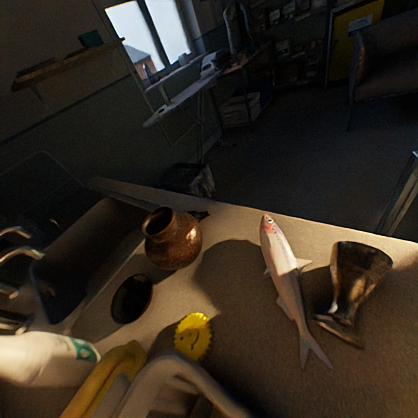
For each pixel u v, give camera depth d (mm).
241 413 130
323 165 1660
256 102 2528
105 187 903
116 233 895
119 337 344
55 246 715
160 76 1968
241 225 420
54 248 714
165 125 2114
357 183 1397
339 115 2110
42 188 1368
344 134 1847
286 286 279
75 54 1220
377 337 222
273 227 344
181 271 394
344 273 236
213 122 2778
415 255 263
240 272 343
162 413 248
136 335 335
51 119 1334
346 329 201
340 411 196
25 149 1259
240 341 270
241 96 2742
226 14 1958
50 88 1299
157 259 333
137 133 1867
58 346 279
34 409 313
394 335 218
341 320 213
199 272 376
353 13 2052
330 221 1268
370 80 1538
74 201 941
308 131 2122
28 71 1051
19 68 1168
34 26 1185
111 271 472
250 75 3349
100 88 1538
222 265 368
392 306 236
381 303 242
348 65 2373
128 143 1814
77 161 1508
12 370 230
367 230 1138
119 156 1769
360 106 2077
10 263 717
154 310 356
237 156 2330
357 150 1631
